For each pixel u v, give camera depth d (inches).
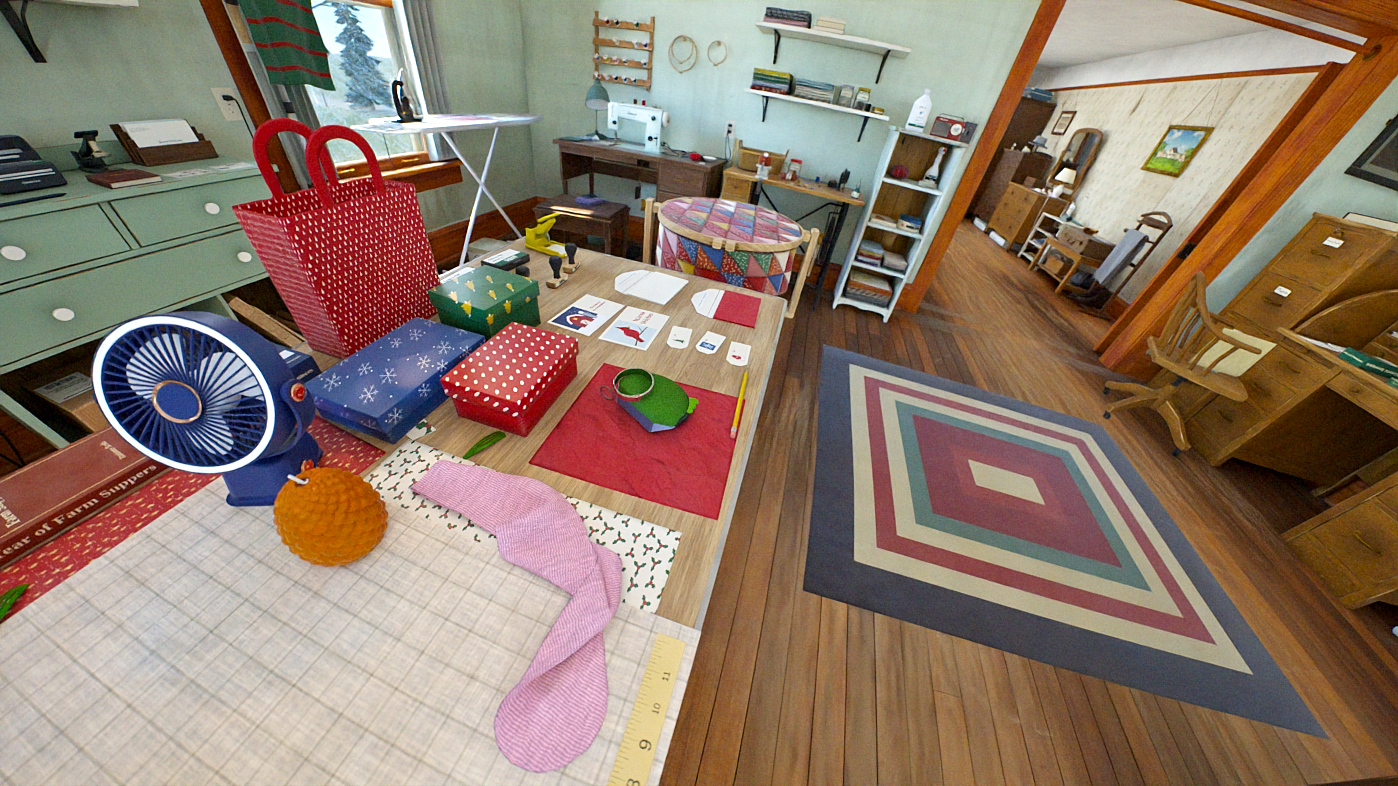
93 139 34.45
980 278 152.52
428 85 75.60
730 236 41.63
